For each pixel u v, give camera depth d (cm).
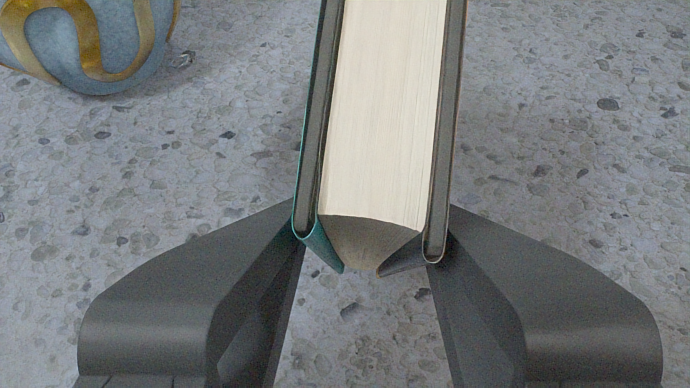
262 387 10.4
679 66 50.1
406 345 35.0
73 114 49.6
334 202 10.0
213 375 7.5
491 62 51.6
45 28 39.3
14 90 51.9
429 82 10.4
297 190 10.0
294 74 51.7
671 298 36.3
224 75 52.0
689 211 40.4
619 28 53.9
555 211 40.9
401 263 13.3
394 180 10.0
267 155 45.5
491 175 43.3
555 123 46.4
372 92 10.4
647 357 6.9
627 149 44.3
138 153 46.3
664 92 48.1
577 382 7.0
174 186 43.9
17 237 41.5
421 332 35.5
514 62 51.4
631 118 46.4
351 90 10.4
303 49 53.9
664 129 45.5
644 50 51.7
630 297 7.4
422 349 34.8
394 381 33.7
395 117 10.3
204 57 53.8
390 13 10.7
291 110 48.7
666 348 34.2
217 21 57.4
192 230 41.2
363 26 10.7
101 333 7.2
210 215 42.0
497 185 42.6
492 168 43.7
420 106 10.3
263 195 43.0
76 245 40.8
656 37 52.8
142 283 8.1
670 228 39.6
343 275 38.3
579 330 7.0
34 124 49.0
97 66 43.3
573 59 51.3
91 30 40.2
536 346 6.9
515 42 53.2
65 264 39.8
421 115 10.3
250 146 46.2
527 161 44.0
